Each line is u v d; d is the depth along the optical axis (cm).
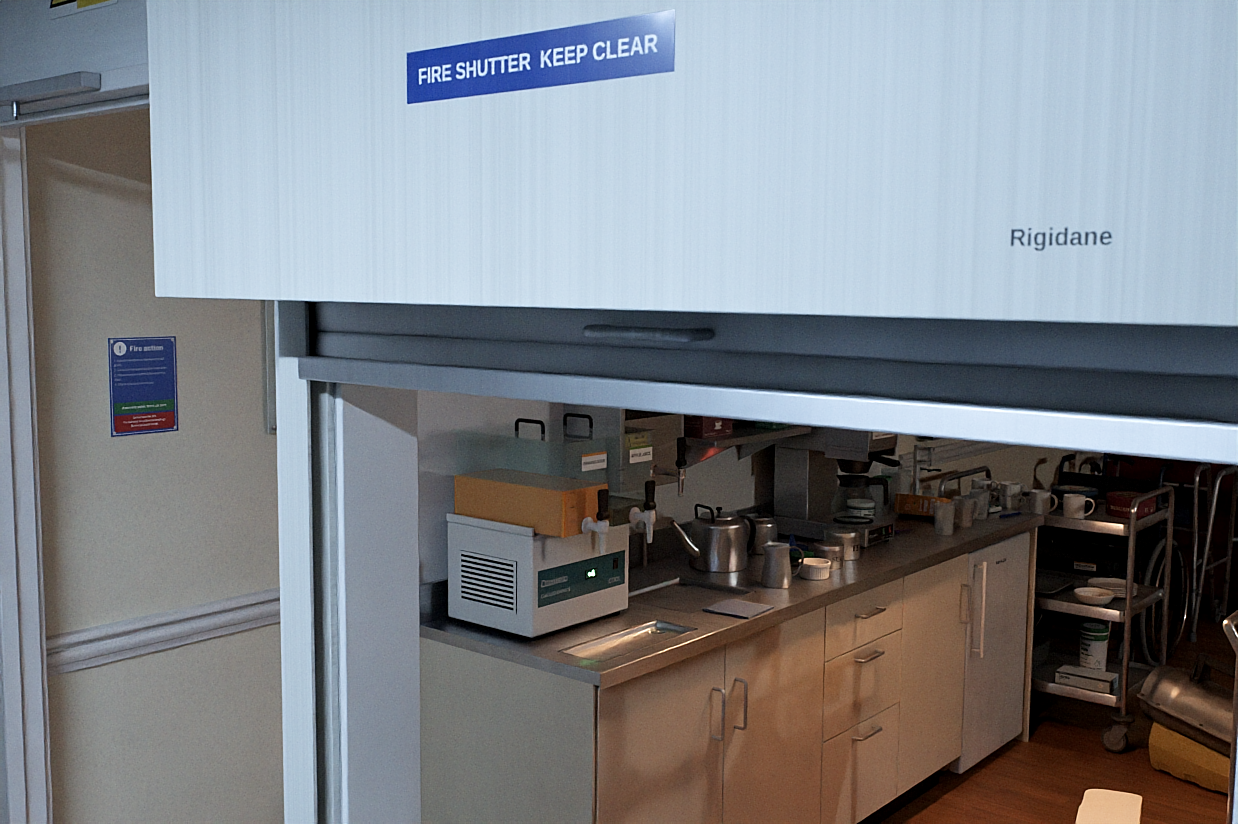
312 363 147.9
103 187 249.6
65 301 245.3
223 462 274.9
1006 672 472.5
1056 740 493.2
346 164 118.6
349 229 119.0
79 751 254.1
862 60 83.9
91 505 252.3
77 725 253.4
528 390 125.9
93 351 250.4
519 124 104.1
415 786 168.3
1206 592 685.7
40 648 236.3
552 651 298.2
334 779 159.2
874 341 104.2
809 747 360.8
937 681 423.9
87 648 251.8
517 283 105.6
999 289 79.0
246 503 280.2
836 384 106.7
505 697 302.1
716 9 91.0
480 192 107.6
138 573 261.3
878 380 104.2
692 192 93.5
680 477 350.4
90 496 252.1
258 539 283.3
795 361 109.3
